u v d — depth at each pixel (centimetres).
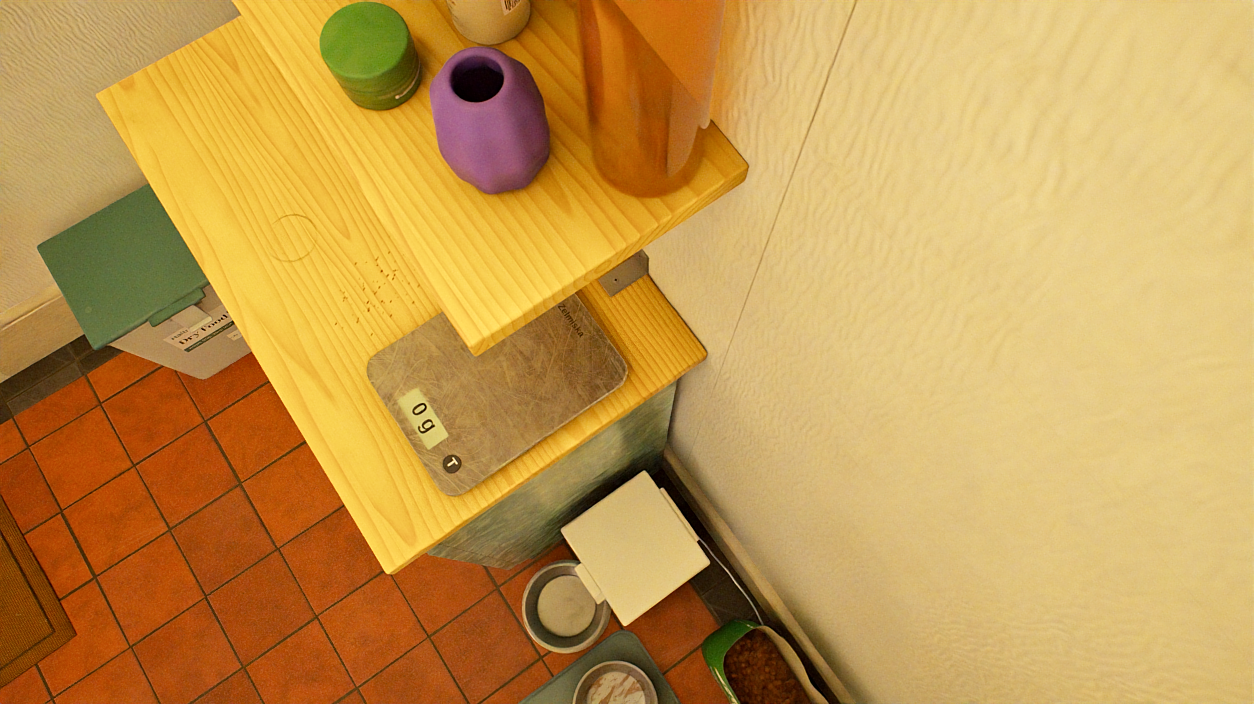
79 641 158.6
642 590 127.9
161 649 158.1
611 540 130.0
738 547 146.4
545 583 159.5
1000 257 33.9
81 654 157.9
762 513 111.6
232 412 170.6
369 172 49.4
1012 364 37.7
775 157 46.0
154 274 142.7
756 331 67.3
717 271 66.9
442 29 52.1
